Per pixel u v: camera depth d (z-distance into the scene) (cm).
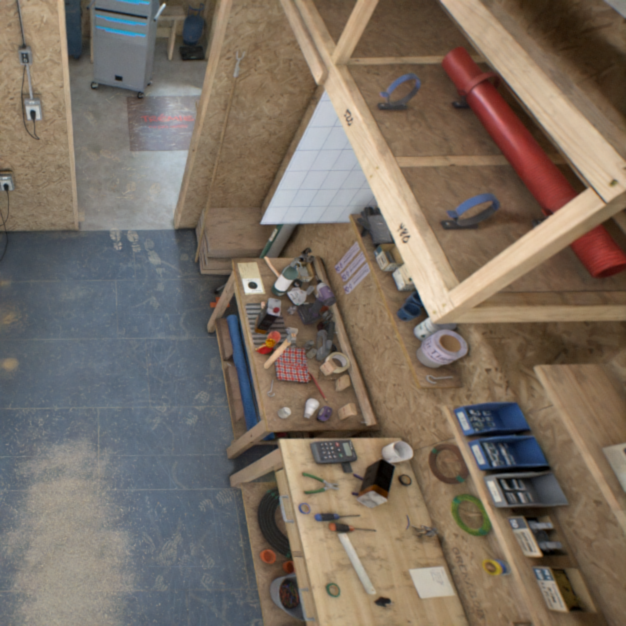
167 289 326.0
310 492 169.3
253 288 232.2
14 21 216.0
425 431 168.3
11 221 346.1
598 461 96.0
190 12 482.0
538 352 124.8
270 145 283.0
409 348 158.1
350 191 185.1
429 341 149.0
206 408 279.3
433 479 164.5
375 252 178.7
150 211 366.0
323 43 142.9
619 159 62.5
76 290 326.7
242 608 225.2
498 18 81.8
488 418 133.1
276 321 222.0
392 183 110.3
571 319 96.4
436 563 157.7
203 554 237.9
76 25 450.8
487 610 142.1
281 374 206.2
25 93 249.8
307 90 249.4
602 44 108.3
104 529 244.8
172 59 479.1
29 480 258.7
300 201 190.2
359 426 194.6
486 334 141.4
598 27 109.1
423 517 165.4
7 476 260.0
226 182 311.1
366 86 130.7
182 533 243.2
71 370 294.0
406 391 178.4
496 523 119.8
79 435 271.7
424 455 168.9
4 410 280.6
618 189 62.5
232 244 307.5
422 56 138.2
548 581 109.8
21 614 225.3
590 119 66.7
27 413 279.4
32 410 280.3
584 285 93.8
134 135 415.2
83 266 338.0
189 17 472.7
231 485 253.8
